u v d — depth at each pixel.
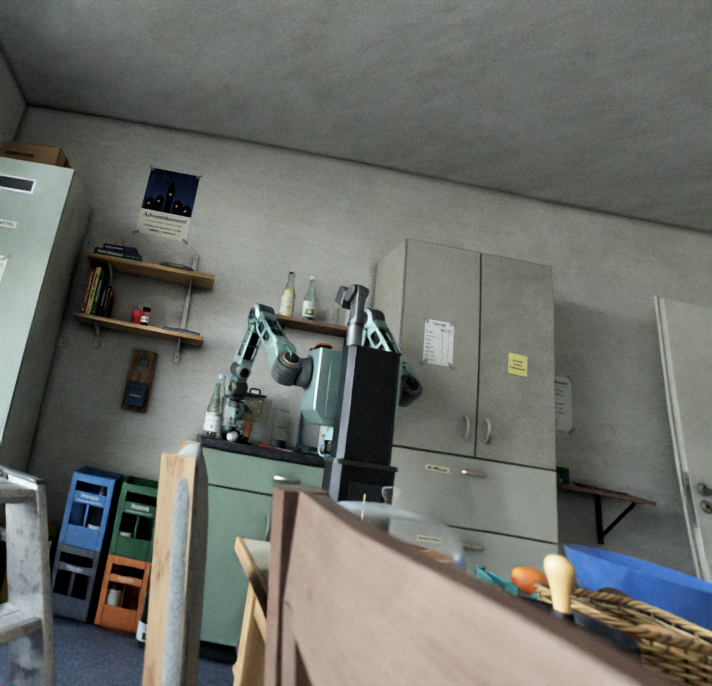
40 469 2.628
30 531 1.008
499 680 0.123
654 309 2.950
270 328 2.119
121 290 2.949
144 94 2.992
